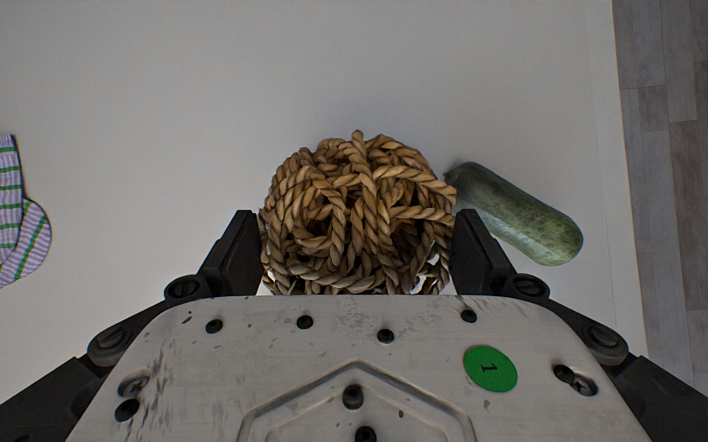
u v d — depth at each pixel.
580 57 0.356
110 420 0.057
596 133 0.360
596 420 0.056
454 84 0.355
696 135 1.172
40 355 0.354
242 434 0.054
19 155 0.352
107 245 0.354
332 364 0.063
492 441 0.052
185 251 0.354
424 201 0.147
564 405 0.058
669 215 1.174
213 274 0.108
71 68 0.351
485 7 0.354
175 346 0.068
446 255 0.151
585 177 0.357
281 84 0.353
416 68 0.354
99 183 0.353
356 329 0.070
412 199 0.149
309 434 0.054
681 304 1.177
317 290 0.133
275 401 0.058
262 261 0.147
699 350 1.179
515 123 0.356
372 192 0.126
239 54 0.353
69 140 0.352
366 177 0.127
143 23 0.352
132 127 0.353
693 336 1.178
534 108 0.356
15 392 0.354
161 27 0.352
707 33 1.168
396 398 0.058
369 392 0.060
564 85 0.356
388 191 0.136
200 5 0.352
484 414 0.056
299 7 0.353
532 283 0.104
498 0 0.354
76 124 0.352
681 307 1.177
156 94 0.352
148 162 0.353
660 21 1.167
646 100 1.169
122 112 0.352
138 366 0.065
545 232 0.304
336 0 0.353
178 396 0.059
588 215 0.357
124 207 0.353
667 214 1.173
